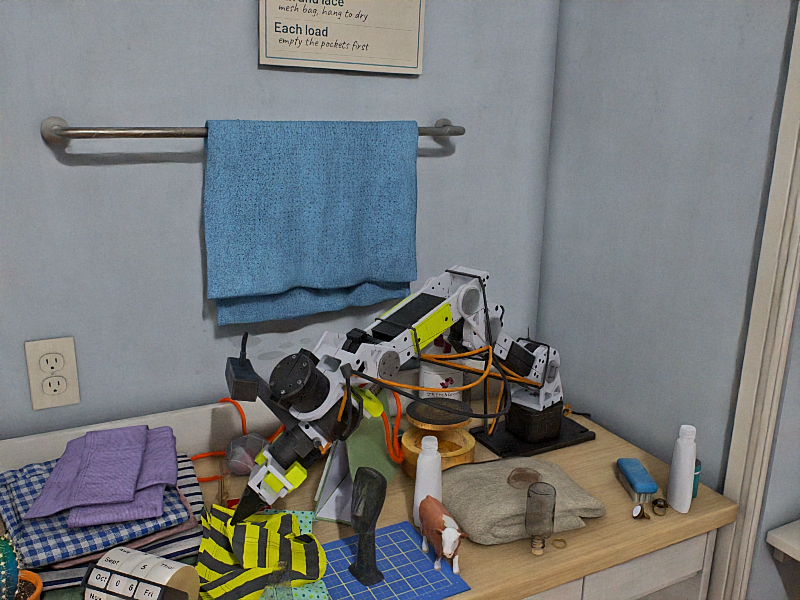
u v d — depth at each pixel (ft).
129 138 3.768
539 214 5.140
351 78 4.248
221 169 3.652
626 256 4.507
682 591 4.210
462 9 4.471
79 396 3.958
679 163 4.075
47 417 3.920
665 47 4.072
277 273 3.913
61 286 3.791
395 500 3.846
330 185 3.959
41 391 3.857
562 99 4.862
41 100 3.541
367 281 4.317
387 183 4.112
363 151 4.001
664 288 4.268
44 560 2.863
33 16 3.441
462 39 4.521
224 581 3.011
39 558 2.854
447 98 4.574
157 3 3.674
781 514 3.921
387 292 4.462
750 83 3.638
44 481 3.444
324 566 3.168
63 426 3.971
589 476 4.133
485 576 3.255
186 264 4.066
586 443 4.527
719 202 3.873
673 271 4.196
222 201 3.688
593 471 4.190
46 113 3.565
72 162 3.672
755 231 3.703
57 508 3.123
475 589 3.168
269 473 2.974
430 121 4.558
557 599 3.532
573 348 5.040
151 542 3.211
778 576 4.065
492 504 3.515
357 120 4.329
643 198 4.334
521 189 5.014
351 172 3.987
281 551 3.114
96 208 3.777
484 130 4.758
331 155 3.924
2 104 3.470
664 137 4.147
